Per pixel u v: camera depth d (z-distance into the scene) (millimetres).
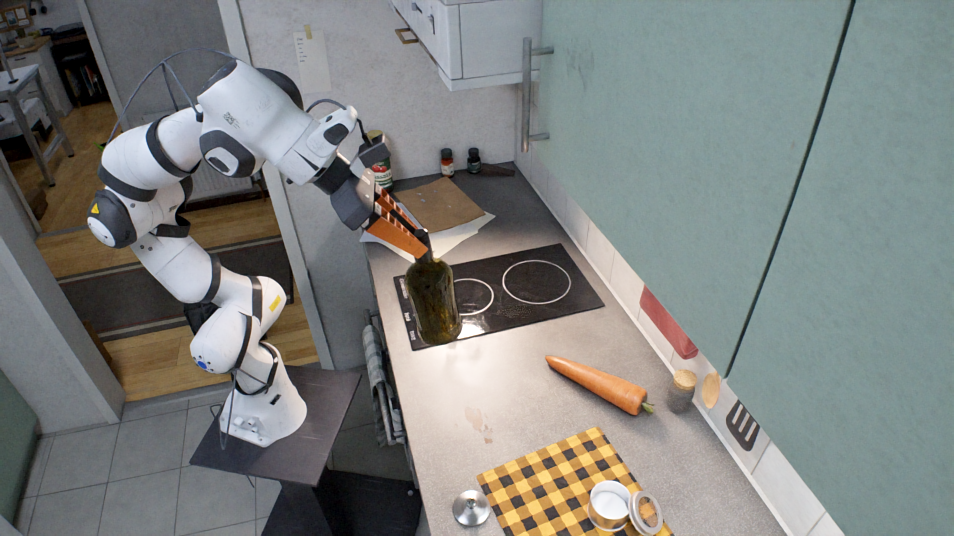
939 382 298
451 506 997
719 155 463
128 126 3140
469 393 1203
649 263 614
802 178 378
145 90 3073
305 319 2728
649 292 1120
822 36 334
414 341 1324
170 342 2619
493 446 1096
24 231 1787
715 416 1101
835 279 366
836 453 389
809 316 396
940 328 293
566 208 1659
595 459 1064
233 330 1111
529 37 735
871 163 320
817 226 373
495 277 1509
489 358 1282
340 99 1748
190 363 2508
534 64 808
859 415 363
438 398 1195
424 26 888
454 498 1010
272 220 3461
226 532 1861
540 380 1226
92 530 1846
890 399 335
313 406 1412
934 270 291
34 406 2085
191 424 2233
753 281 452
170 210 1042
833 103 338
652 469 1043
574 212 1606
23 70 3812
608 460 1062
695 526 947
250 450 1309
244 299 1161
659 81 525
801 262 395
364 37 1657
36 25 5041
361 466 2072
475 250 1621
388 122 1839
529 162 1903
